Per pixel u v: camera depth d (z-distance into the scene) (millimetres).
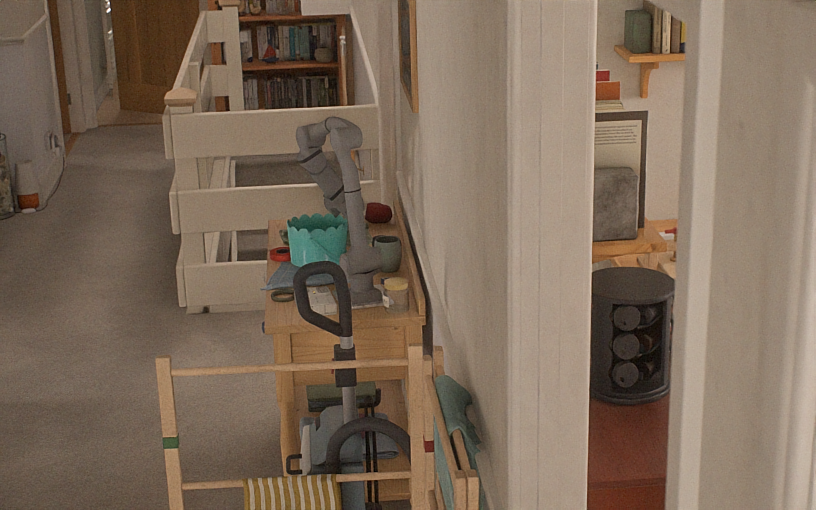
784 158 849
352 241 3663
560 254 2035
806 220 829
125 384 5087
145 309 5808
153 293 5988
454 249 2979
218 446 4595
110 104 9546
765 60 925
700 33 1016
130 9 9037
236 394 4982
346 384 3180
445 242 3168
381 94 5313
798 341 854
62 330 5605
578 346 2103
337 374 3170
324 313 3612
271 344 5417
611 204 2329
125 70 9224
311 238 3896
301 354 3630
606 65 4279
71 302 5906
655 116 4353
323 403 4301
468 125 2606
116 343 5462
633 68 4292
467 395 2781
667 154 4401
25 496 4301
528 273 2053
